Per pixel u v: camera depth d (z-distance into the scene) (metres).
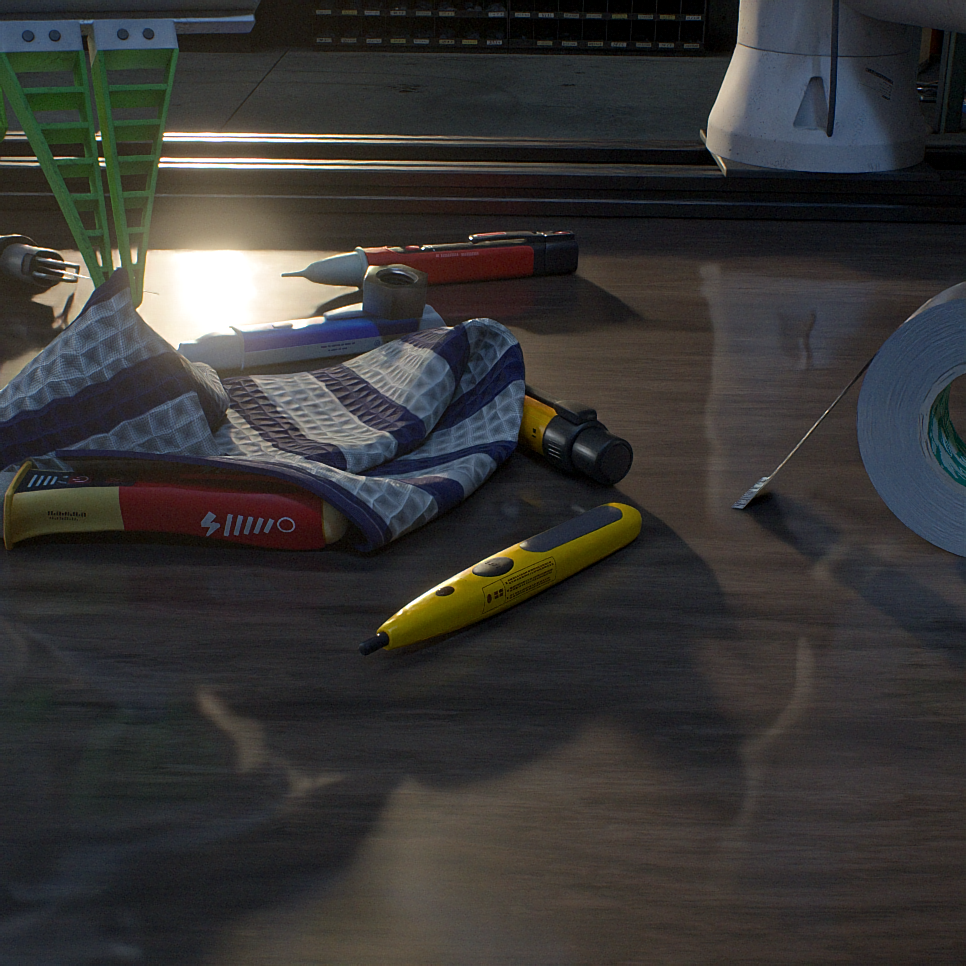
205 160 1.091
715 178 1.071
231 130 5.185
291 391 0.728
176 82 6.042
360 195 1.080
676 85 6.119
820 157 1.051
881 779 0.465
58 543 0.604
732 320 0.874
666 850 0.432
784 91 1.054
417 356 0.710
